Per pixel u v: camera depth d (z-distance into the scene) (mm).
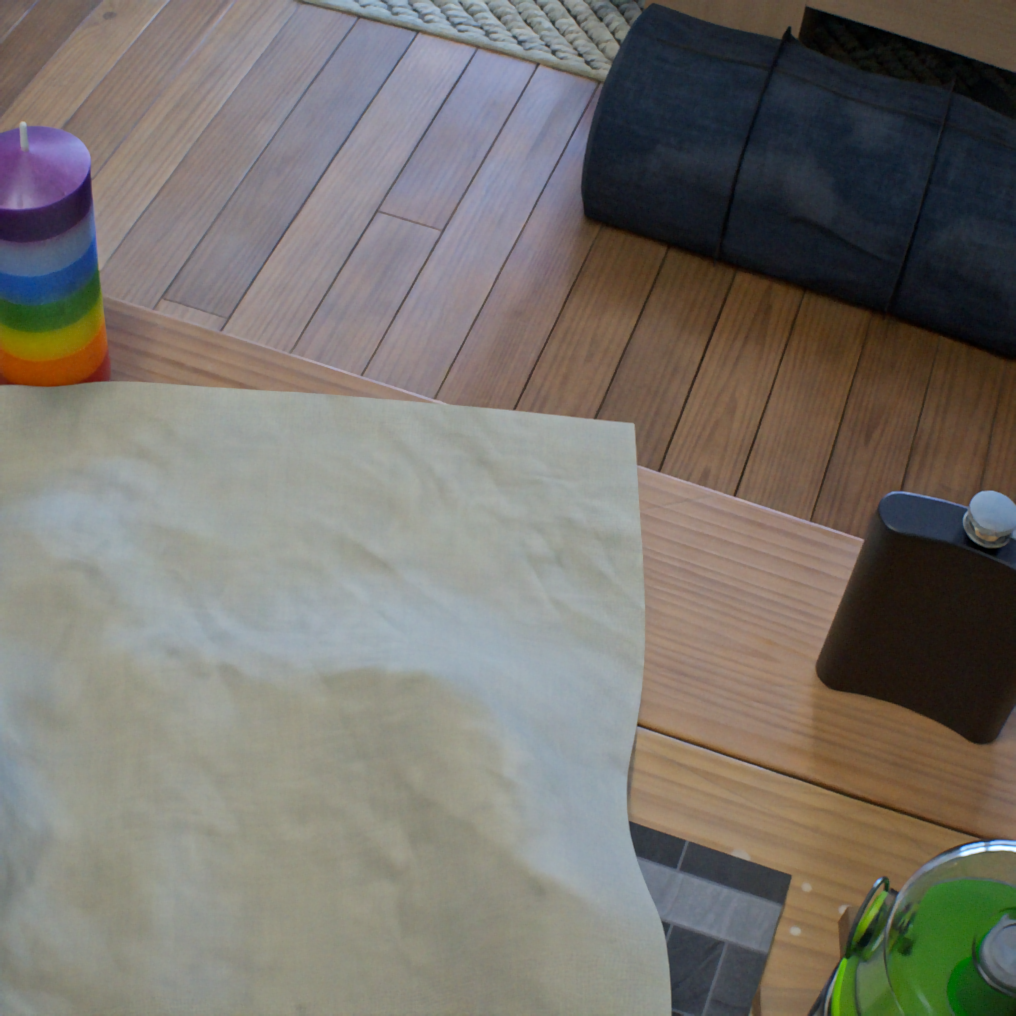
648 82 1985
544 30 2360
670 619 867
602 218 2093
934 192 1926
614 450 929
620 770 794
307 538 877
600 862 713
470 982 702
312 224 2088
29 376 888
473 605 857
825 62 2029
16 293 843
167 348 949
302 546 874
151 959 714
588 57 2325
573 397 1953
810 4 2083
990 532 741
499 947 694
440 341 1988
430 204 2126
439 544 882
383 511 892
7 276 836
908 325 2069
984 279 1943
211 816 759
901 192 1932
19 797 758
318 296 2016
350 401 935
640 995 672
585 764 776
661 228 2059
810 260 2008
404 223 2101
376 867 750
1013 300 1941
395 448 917
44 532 841
